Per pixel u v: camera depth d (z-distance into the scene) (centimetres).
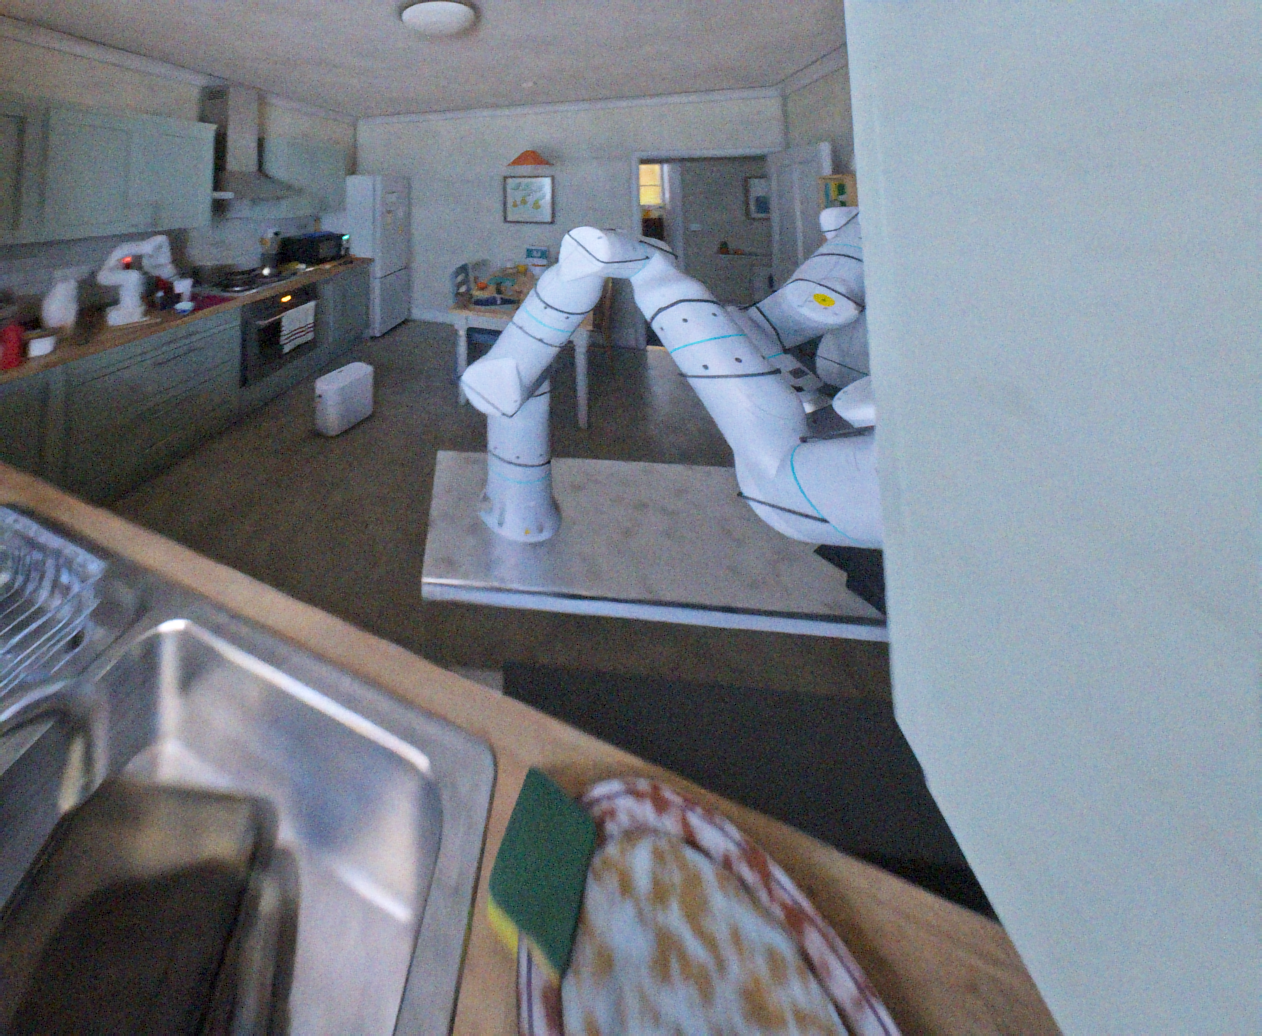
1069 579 10.0
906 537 15.8
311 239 320.7
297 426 225.1
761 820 39.5
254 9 172.6
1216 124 7.4
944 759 14.1
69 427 153.6
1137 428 8.7
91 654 53.9
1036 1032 29.6
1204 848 7.9
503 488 79.6
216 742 52.6
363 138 442.8
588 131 357.9
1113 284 9.0
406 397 256.0
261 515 164.0
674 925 33.3
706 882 35.0
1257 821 7.2
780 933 32.6
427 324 392.4
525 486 78.2
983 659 12.5
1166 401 8.2
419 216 412.9
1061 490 10.2
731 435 48.8
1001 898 12.1
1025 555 11.1
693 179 431.1
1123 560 9.0
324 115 396.0
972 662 12.8
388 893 42.8
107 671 51.9
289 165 302.9
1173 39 7.9
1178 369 8.0
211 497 173.6
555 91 321.2
